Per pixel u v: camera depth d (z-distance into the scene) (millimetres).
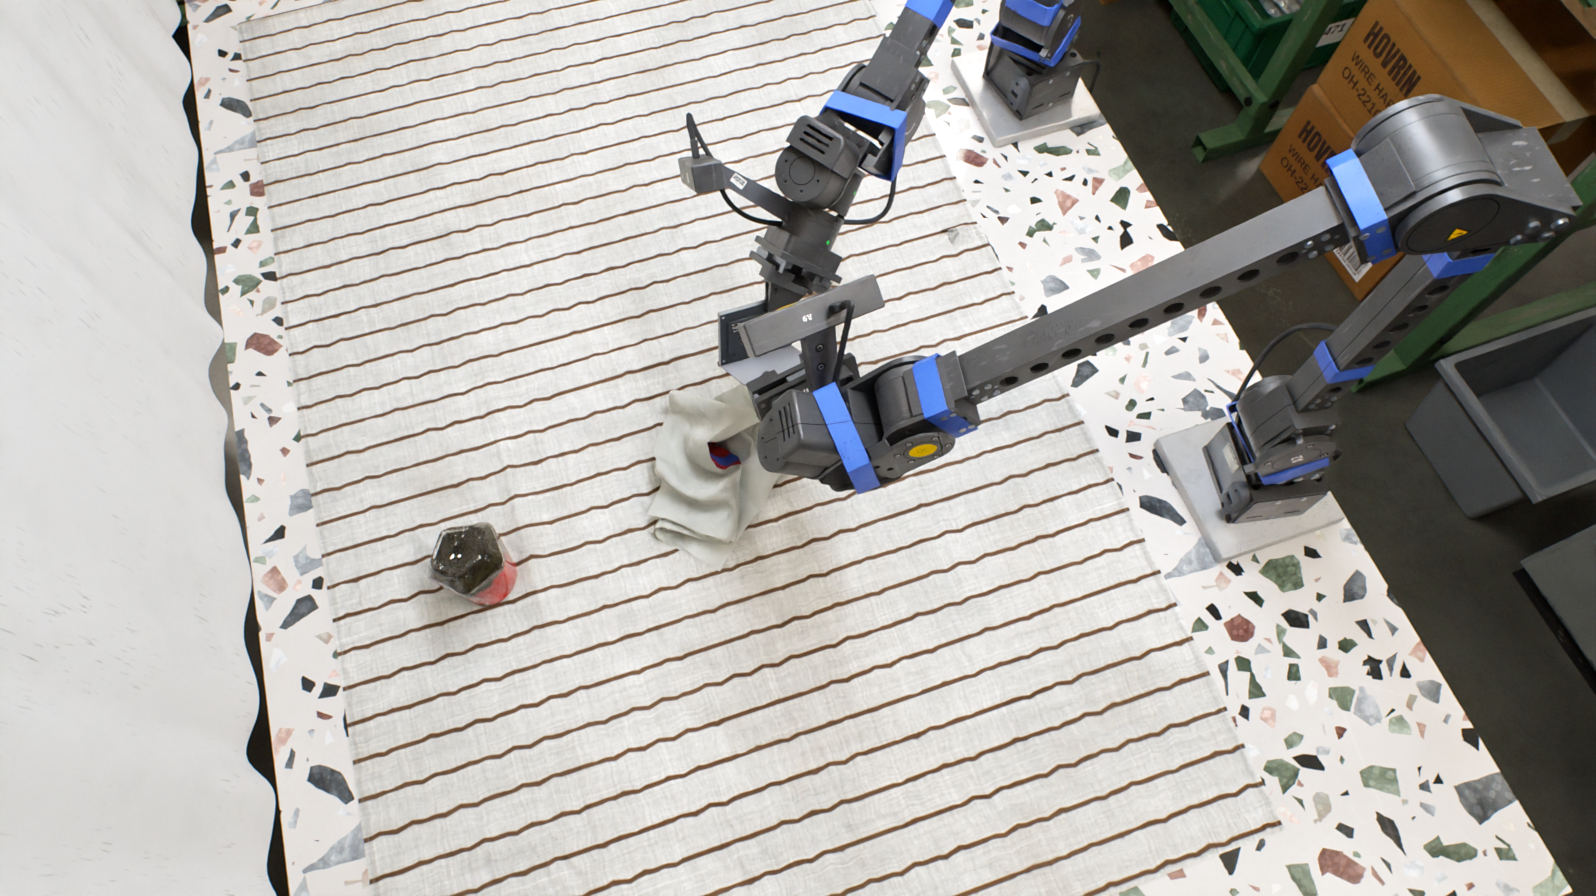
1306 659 1090
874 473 853
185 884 840
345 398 1205
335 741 1038
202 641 984
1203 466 1166
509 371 1224
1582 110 1762
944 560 1130
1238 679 1080
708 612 1101
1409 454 2033
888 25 1478
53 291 894
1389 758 1048
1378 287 828
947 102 1417
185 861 855
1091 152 1383
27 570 755
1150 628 1101
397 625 1090
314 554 1123
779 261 1013
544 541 1129
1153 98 2424
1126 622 1103
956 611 1105
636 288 1277
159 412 1038
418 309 1259
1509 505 1866
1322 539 1149
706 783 1026
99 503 859
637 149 1372
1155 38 2507
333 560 1119
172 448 1049
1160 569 1131
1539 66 1804
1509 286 1816
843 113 1002
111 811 762
